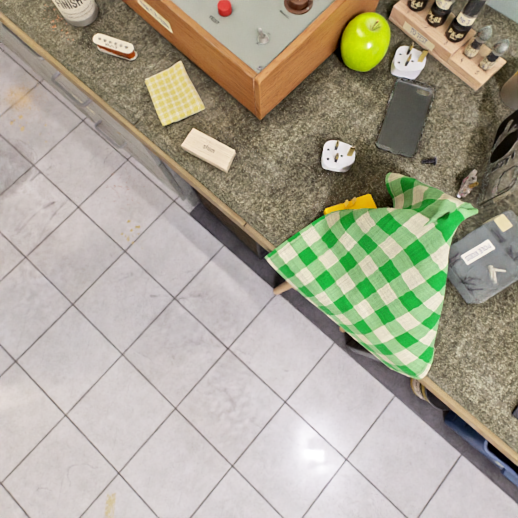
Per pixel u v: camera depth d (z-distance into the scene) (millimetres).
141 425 1186
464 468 1139
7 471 1166
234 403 1195
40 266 1313
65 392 1214
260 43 459
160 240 1325
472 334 459
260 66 450
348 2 467
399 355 451
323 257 480
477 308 466
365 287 439
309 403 1190
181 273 1296
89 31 574
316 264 481
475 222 492
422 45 551
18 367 1236
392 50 555
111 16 579
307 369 1214
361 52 495
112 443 1176
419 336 422
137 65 558
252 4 472
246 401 1196
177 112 529
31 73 1494
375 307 441
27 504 1144
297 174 513
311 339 1236
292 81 509
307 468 1148
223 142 526
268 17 467
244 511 1125
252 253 1302
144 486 1146
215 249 1313
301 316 1254
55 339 1254
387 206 499
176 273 1297
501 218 459
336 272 468
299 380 1207
